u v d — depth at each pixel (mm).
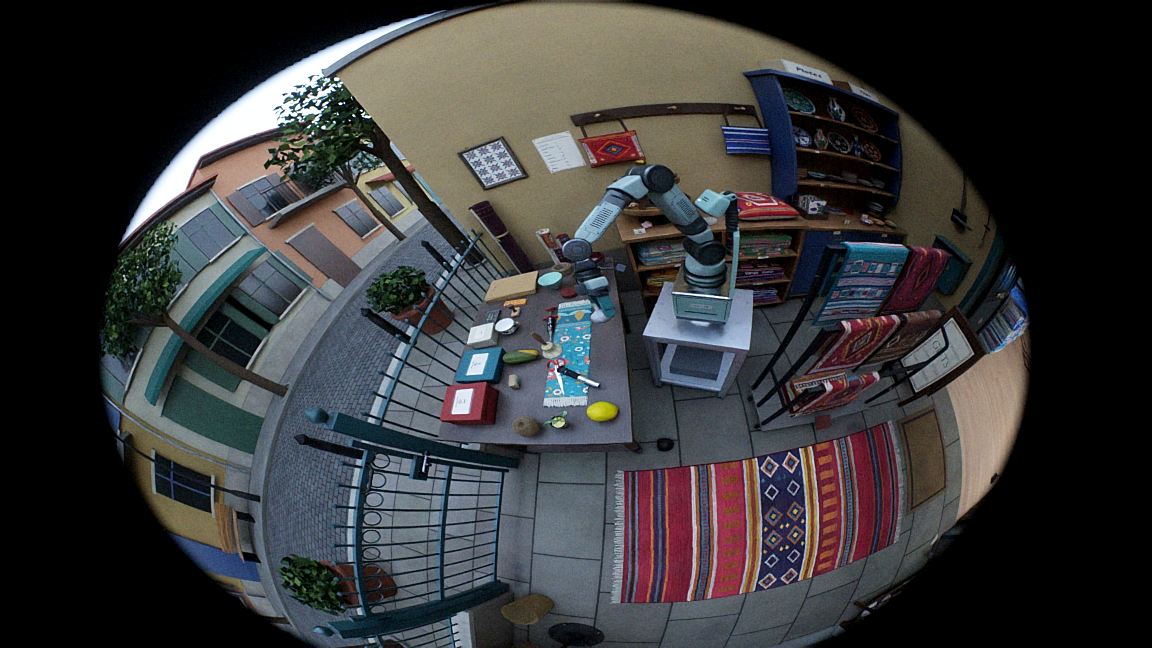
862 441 905
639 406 1600
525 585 966
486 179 1294
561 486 1406
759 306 1756
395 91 512
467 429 957
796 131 592
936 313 361
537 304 1300
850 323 523
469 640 385
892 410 895
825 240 1070
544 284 1255
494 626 592
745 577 665
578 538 1151
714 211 503
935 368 597
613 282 1238
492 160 1160
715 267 804
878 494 628
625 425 794
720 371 1417
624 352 969
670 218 687
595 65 480
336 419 647
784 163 826
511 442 870
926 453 554
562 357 1039
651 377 1701
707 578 747
